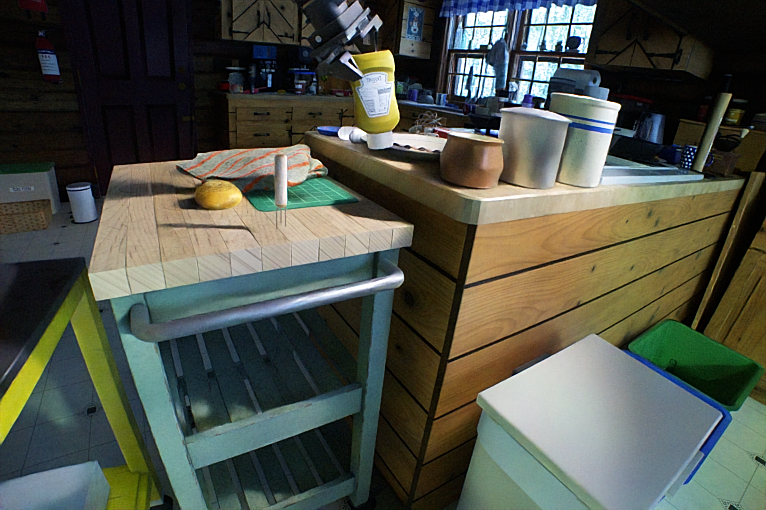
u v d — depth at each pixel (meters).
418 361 0.747
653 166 1.099
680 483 0.497
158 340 0.386
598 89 1.742
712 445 0.815
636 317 1.228
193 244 0.452
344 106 3.339
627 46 1.713
